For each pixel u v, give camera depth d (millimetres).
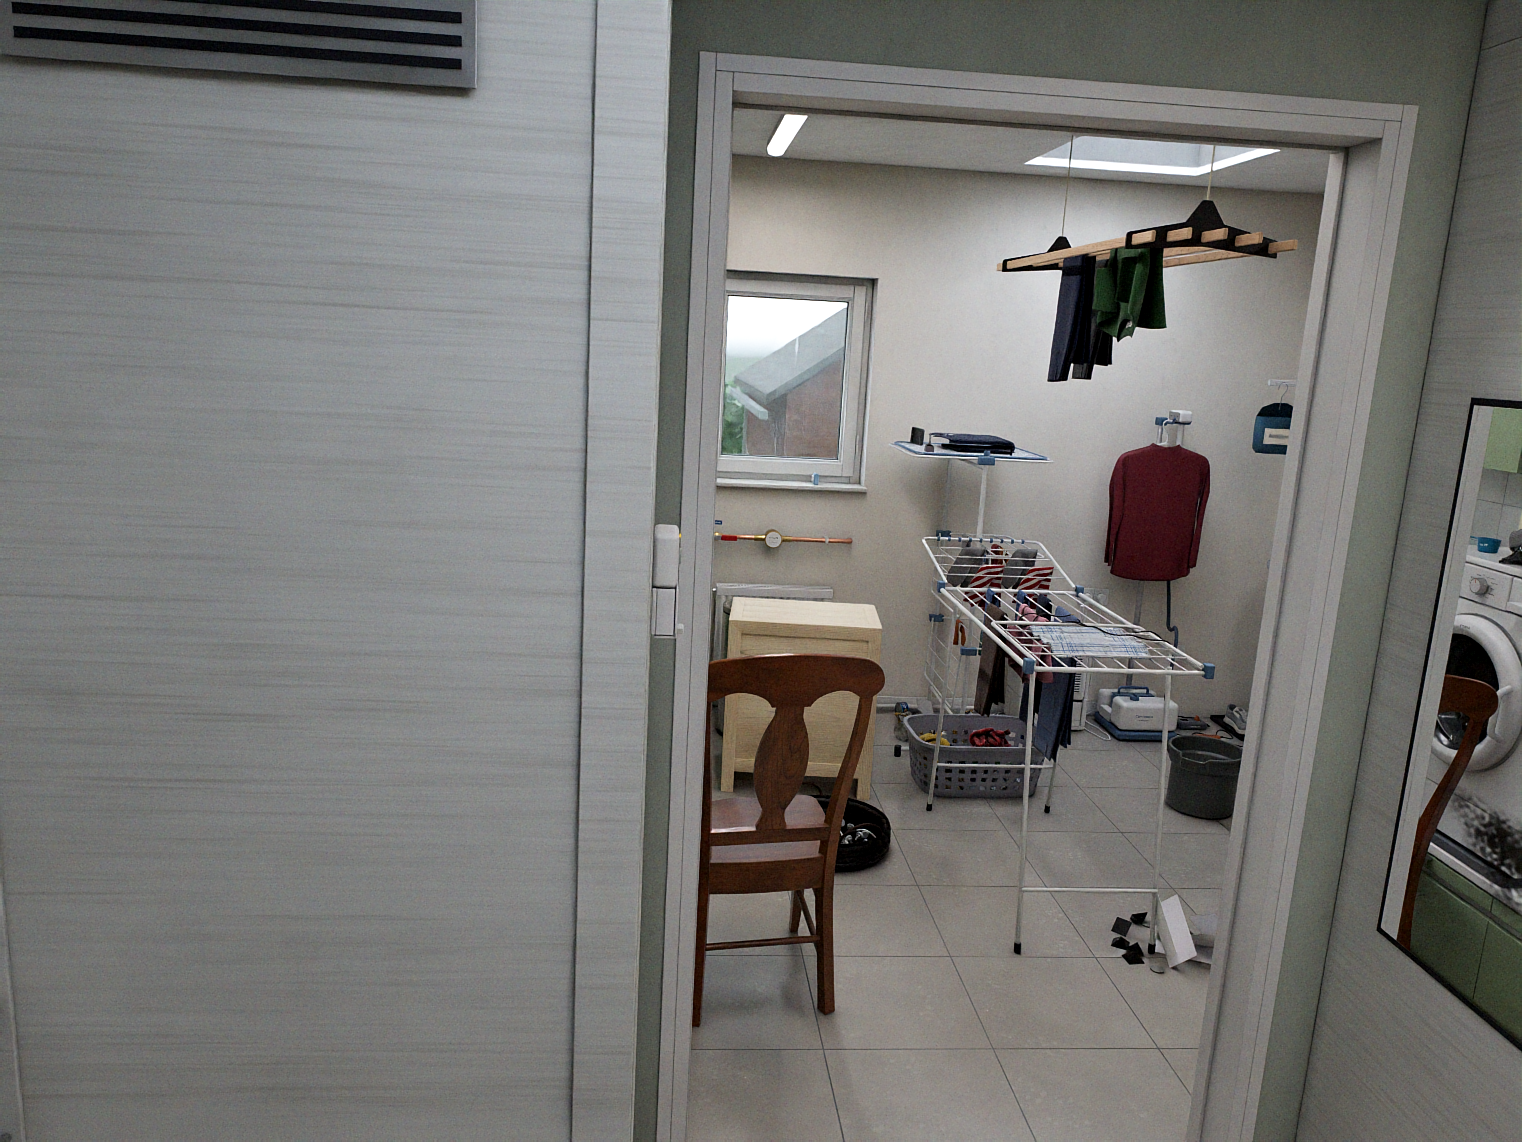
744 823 3190
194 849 1069
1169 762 5144
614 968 1123
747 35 1517
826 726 4485
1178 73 1572
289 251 967
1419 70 1597
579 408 1013
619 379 1006
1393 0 1575
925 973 3297
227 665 1035
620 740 1075
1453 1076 1576
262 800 1064
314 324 981
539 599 1046
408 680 1052
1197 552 5417
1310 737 1792
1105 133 1654
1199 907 3786
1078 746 5291
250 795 1062
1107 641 3508
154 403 983
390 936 1103
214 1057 1114
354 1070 1129
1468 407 1593
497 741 1071
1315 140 1650
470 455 1014
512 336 996
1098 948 3488
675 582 1317
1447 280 1645
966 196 5199
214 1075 1118
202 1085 1119
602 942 1116
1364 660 1777
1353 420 1690
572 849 1099
